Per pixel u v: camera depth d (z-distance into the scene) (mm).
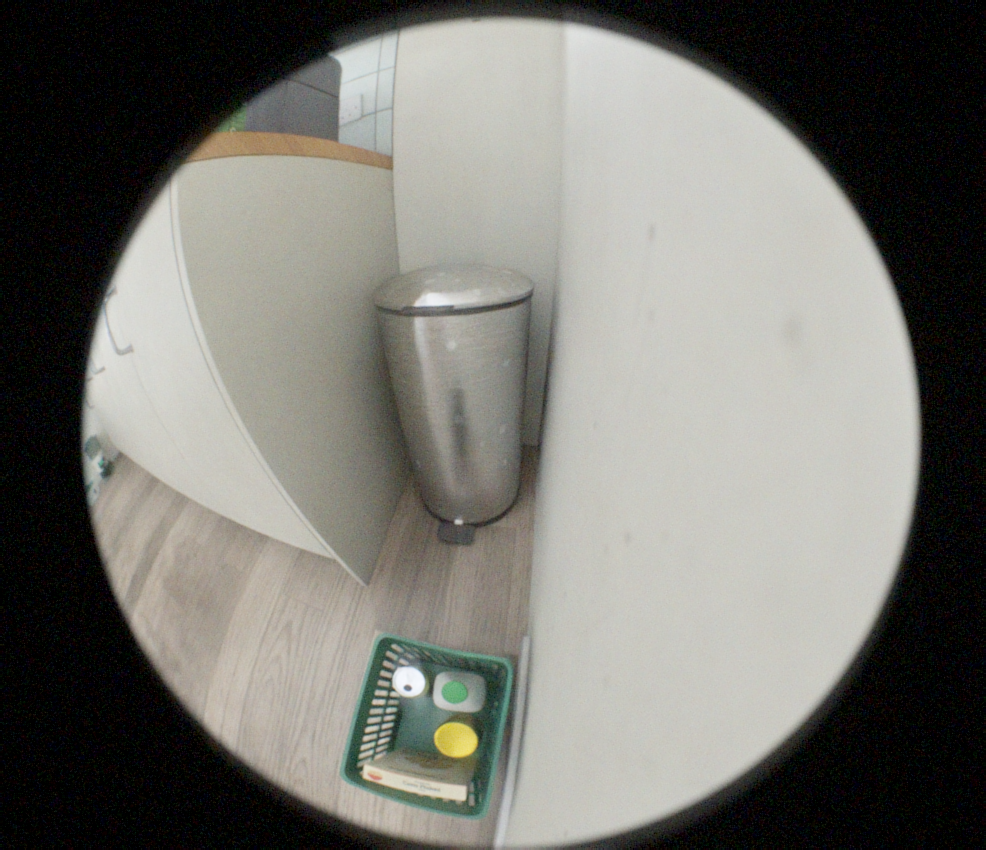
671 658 60
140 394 278
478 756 329
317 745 279
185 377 236
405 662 490
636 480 120
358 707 277
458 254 638
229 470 367
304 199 279
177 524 629
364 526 625
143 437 405
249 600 521
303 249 322
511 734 346
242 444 307
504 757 329
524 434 1002
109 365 231
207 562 564
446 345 433
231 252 196
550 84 309
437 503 725
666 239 85
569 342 367
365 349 579
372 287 558
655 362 106
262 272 259
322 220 339
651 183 86
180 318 177
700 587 59
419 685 355
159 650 245
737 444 54
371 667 338
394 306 402
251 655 404
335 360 477
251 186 175
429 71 283
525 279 475
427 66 269
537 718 234
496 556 712
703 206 55
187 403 270
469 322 415
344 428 533
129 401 306
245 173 153
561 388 432
